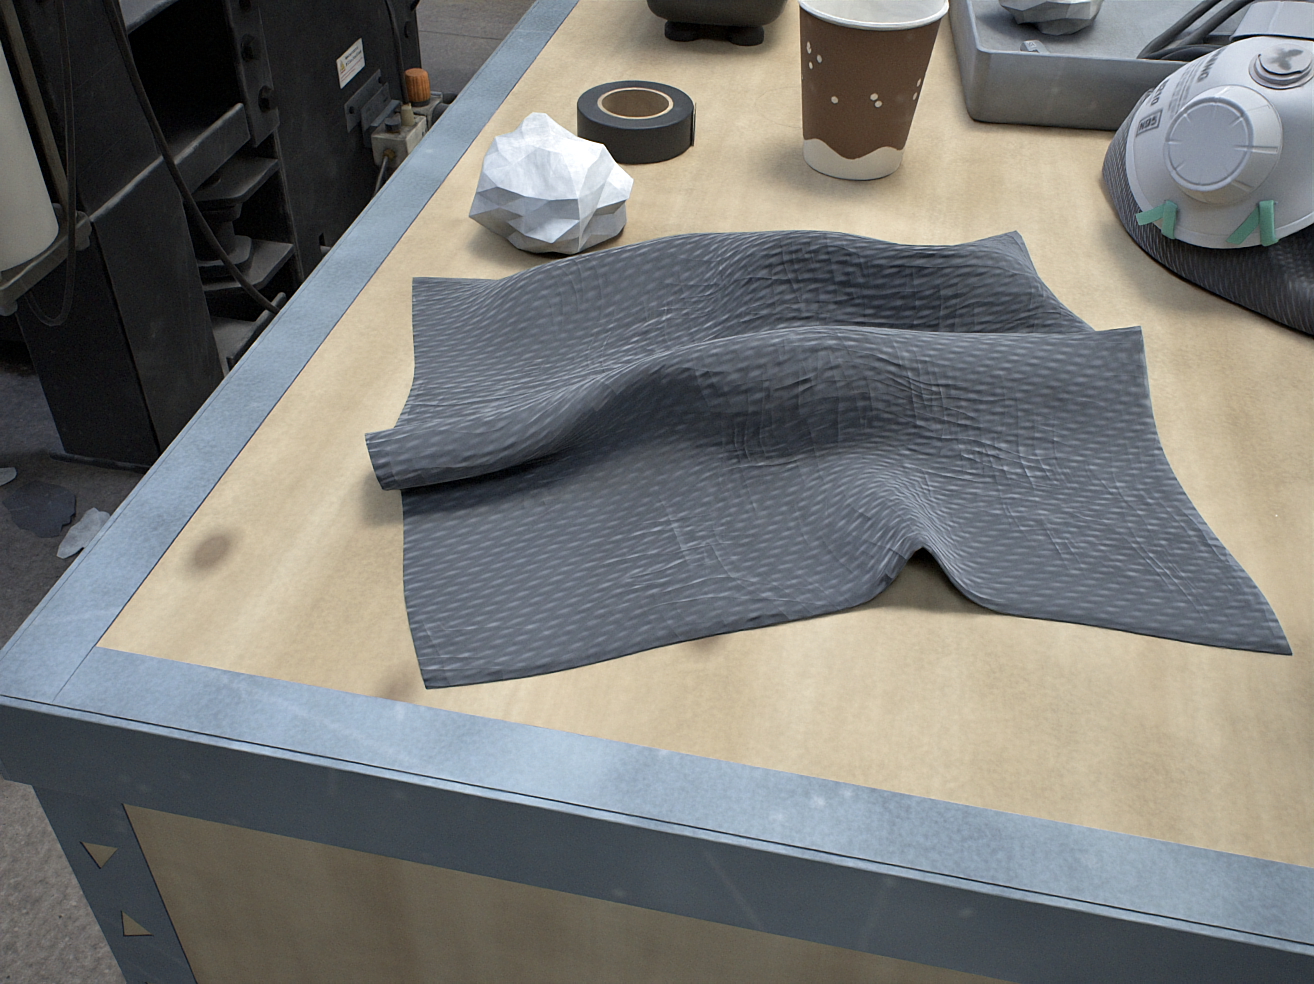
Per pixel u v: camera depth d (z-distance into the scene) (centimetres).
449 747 35.2
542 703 36.6
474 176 61.5
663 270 51.6
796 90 70.3
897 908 33.4
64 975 104.7
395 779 34.4
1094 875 32.6
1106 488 44.4
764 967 37.5
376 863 38.2
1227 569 41.5
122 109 110.4
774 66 72.8
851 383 44.0
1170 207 53.6
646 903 35.7
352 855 38.2
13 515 147.1
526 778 34.5
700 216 59.0
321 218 154.6
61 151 104.3
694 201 60.1
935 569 41.3
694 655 38.2
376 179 157.5
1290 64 50.1
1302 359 51.1
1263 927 31.6
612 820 33.6
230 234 140.6
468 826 35.1
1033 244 57.7
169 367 122.6
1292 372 50.4
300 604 39.4
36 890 110.6
